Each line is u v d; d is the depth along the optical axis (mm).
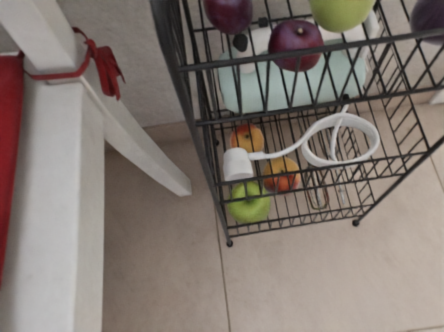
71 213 363
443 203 830
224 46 627
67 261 347
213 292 763
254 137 747
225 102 539
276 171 716
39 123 399
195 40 558
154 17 213
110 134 538
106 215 823
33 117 402
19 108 382
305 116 831
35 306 334
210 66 245
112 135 541
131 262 786
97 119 464
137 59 622
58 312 332
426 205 828
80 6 513
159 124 822
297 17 550
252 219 692
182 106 281
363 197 835
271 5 563
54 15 368
